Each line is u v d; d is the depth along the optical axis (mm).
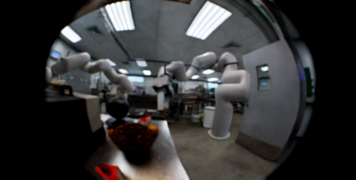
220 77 7159
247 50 1954
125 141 135
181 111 2412
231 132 1492
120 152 140
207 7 723
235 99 281
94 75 3033
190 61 3905
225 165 493
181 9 895
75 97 93
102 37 1306
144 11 860
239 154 640
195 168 540
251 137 753
